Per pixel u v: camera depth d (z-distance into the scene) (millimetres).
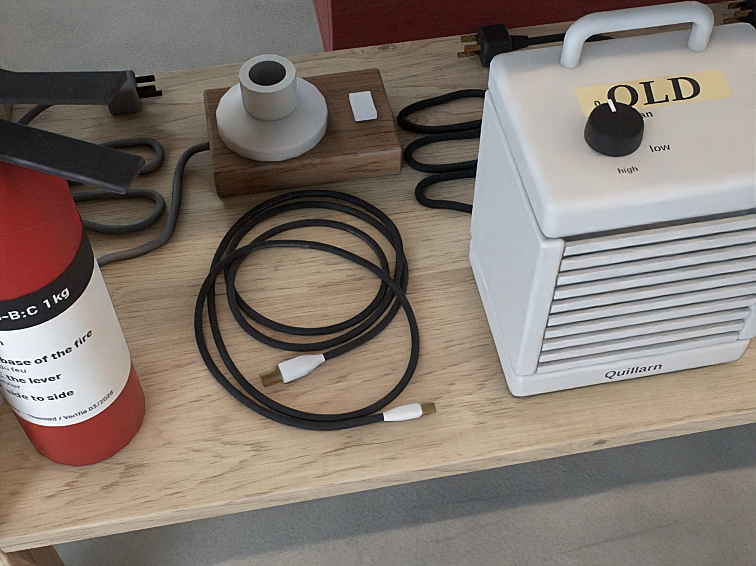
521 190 591
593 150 566
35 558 737
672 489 992
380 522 972
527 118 581
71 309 555
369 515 976
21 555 702
